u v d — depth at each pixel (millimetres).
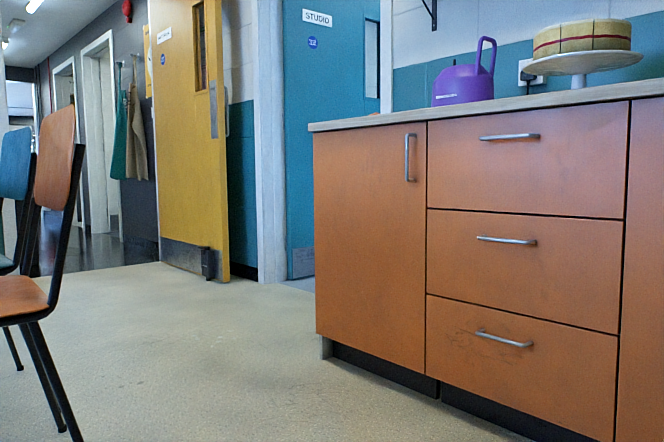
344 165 1605
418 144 1370
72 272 3449
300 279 3147
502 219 1194
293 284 3009
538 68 1260
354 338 1629
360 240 1574
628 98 966
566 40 1156
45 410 1437
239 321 2274
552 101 1062
